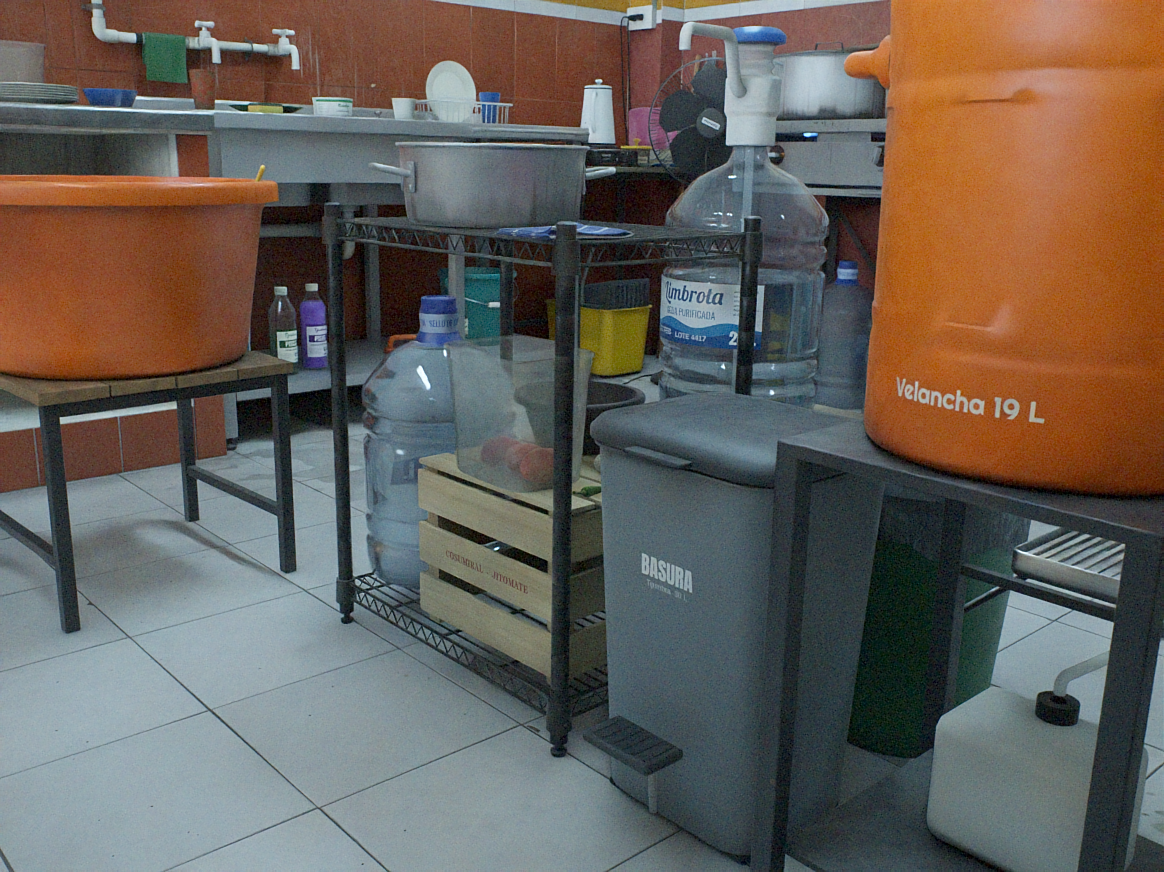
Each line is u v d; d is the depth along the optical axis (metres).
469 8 3.913
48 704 1.611
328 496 2.622
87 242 1.746
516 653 1.566
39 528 2.361
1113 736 0.804
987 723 1.064
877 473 0.925
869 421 0.984
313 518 2.460
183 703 1.621
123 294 1.794
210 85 2.951
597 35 4.328
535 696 1.662
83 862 1.253
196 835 1.307
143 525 2.393
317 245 3.694
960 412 0.870
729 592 1.184
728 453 1.150
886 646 1.464
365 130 3.069
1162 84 0.760
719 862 1.275
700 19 4.316
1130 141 0.772
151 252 1.792
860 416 1.862
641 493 1.261
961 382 0.865
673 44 4.366
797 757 1.269
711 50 4.297
